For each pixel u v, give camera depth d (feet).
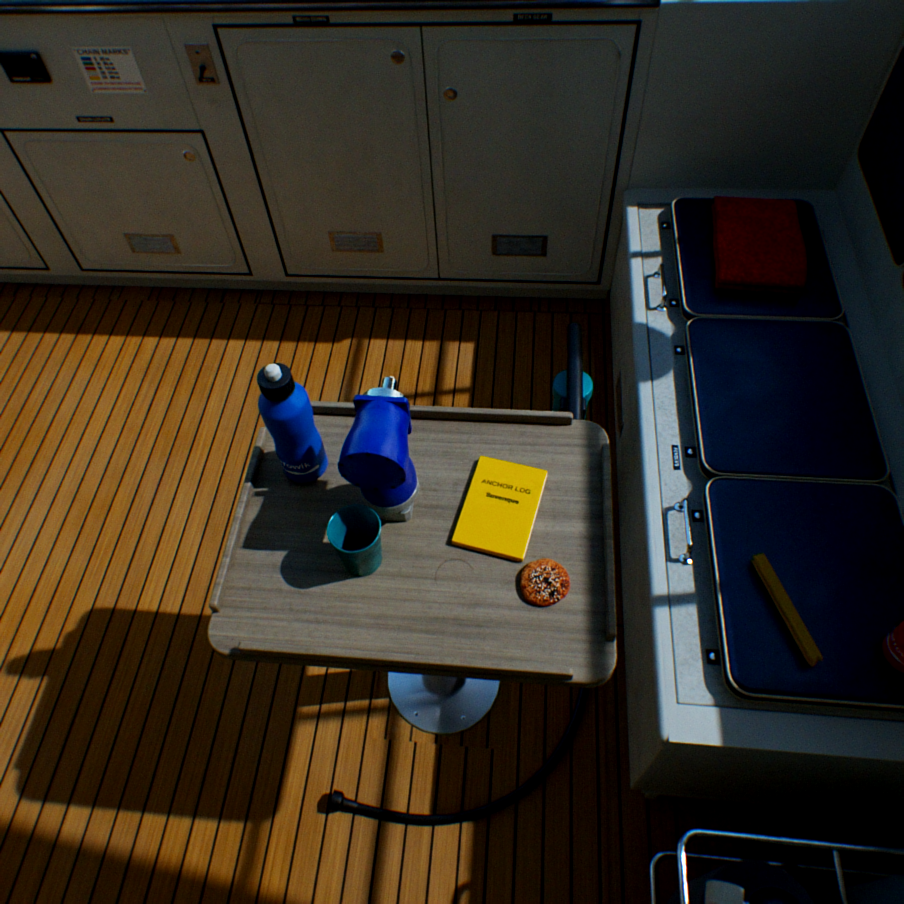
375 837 5.053
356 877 4.925
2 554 6.465
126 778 5.360
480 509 3.775
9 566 6.394
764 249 5.607
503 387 7.198
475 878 4.883
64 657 5.903
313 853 5.020
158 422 7.194
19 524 6.628
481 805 5.128
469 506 3.789
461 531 3.710
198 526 6.513
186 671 5.782
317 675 5.706
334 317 7.860
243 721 5.542
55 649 5.945
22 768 5.440
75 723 5.604
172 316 8.006
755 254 5.583
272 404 3.486
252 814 5.178
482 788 5.189
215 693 5.672
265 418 3.540
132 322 7.988
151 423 7.192
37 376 7.623
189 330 7.873
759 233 5.709
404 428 3.361
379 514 3.773
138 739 5.511
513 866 4.910
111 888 4.970
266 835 5.098
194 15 5.632
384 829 5.078
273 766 5.350
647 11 5.298
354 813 5.145
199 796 5.264
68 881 5.008
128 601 6.146
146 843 5.112
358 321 7.807
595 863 4.893
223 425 7.129
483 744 5.369
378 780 5.257
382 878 4.914
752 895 3.494
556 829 5.019
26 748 5.520
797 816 4.995
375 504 3.645
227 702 5.628
